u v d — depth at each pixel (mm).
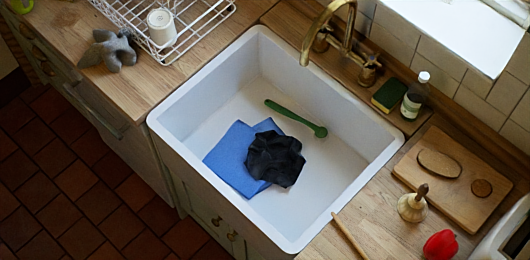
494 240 1472
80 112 2738
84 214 2698
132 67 1936
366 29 1877
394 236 1677
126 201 2712
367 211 1711
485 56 1620
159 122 1897
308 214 1963
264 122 2094
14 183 2760
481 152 1785
